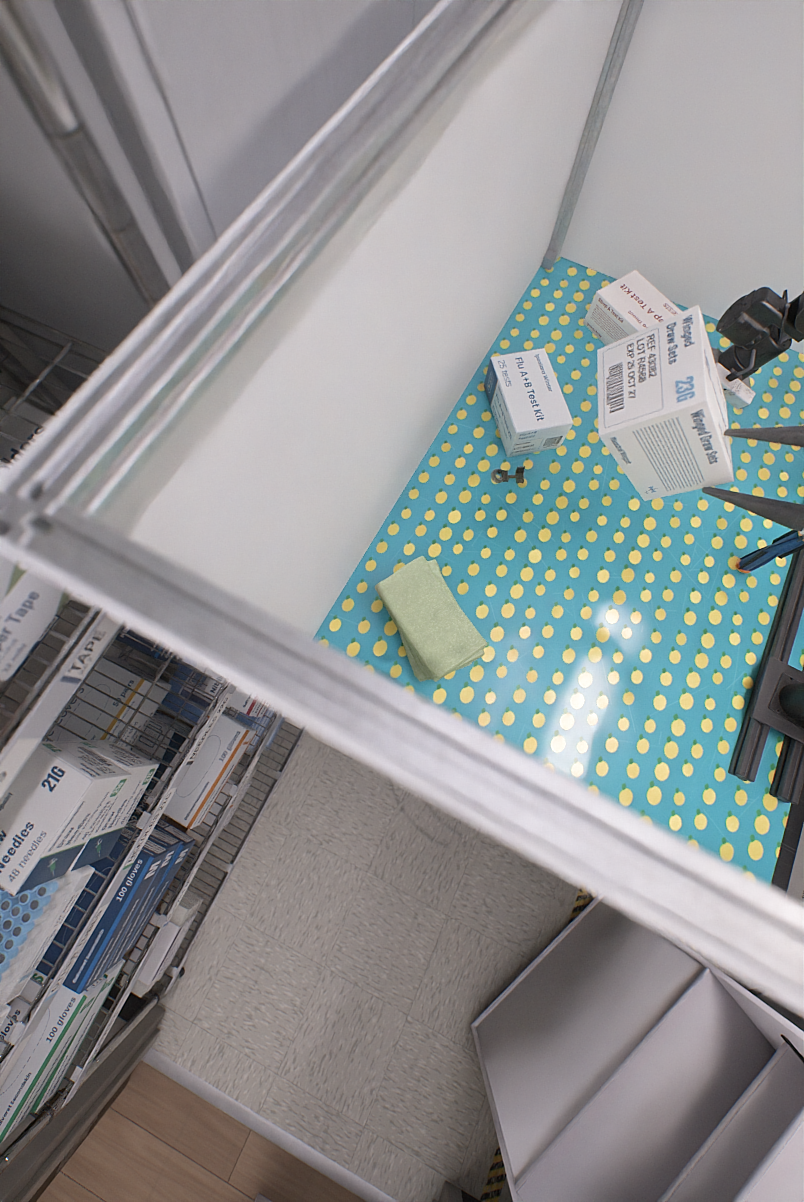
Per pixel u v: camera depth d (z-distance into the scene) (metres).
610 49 0.824
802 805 0.819
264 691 0.204
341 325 0.447
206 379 0.280
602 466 1.012
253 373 0.362
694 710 0.860
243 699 1.037
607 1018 1.083
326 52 0.394
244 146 0.359
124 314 0.491
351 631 0.888
